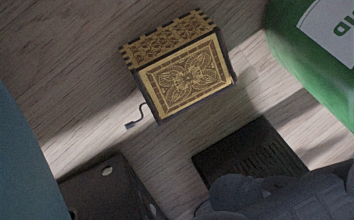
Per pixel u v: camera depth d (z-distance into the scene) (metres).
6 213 0.107
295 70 0.329
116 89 0.343
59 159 0.362
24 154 0.150
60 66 0.317
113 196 0.341
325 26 0.289
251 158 0.380
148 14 0.318
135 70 0.297
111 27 0.314
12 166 0.131
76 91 0.332
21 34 0.294
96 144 0.366
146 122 0.371
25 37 0.296
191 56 0.303
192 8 0.327
